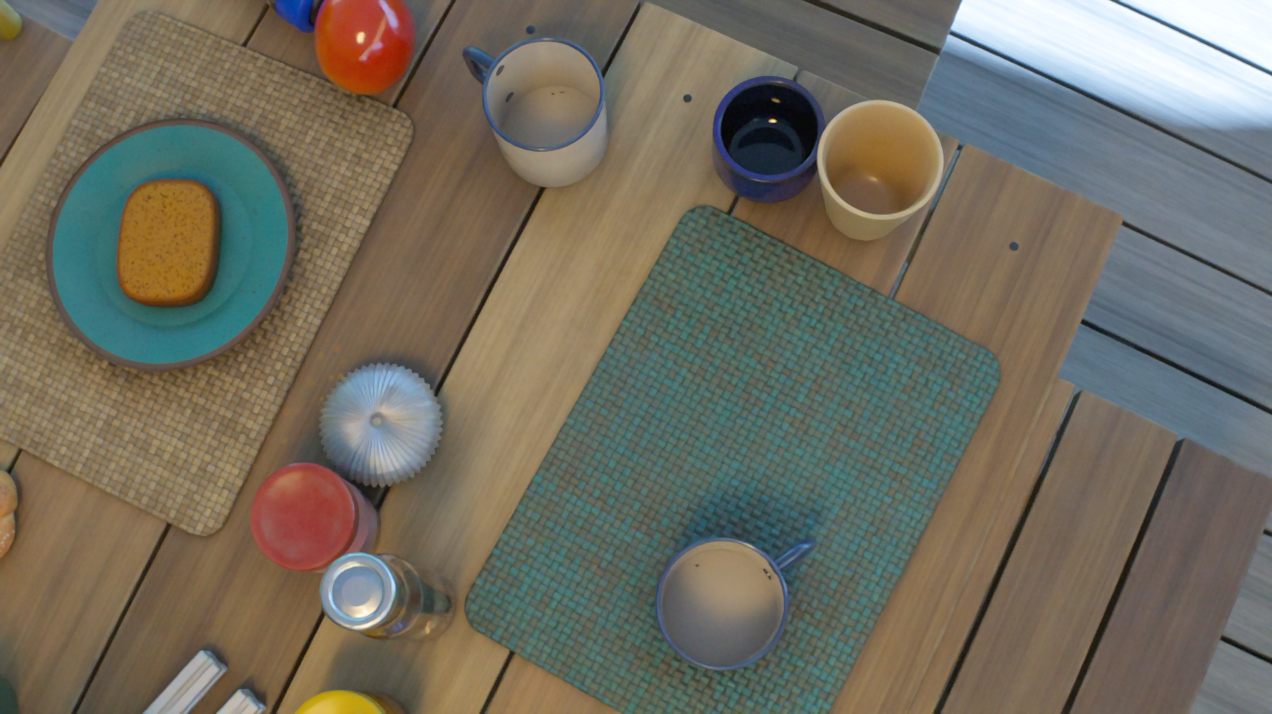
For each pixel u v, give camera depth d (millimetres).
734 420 999
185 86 1058
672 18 1063
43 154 1055
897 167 1002
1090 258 1020
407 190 1041
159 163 1038
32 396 1013
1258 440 1733
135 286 1005
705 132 1045
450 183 1042
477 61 982
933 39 1363
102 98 1058
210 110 1054
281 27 1070
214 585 988
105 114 1055
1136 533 1266
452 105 1054
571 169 1006
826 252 1025
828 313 1012
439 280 1027
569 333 1018
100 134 1052
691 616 969
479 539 990
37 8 1886
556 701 967
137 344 1007
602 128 994
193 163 1038
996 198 1030
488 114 962
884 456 991
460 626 979
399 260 1031
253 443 1003
